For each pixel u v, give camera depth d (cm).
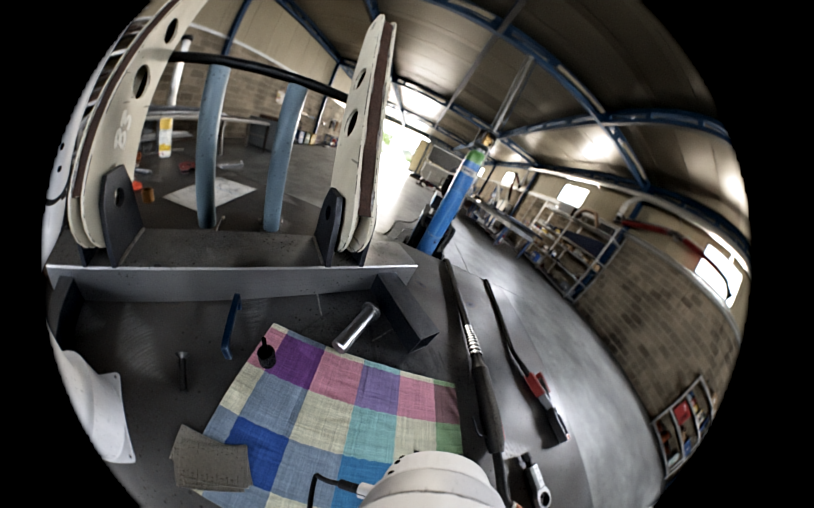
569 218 565.1
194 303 23.1
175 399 11.9
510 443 24.8
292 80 28.2
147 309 16.6
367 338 35.3
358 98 31.2
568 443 25.6
